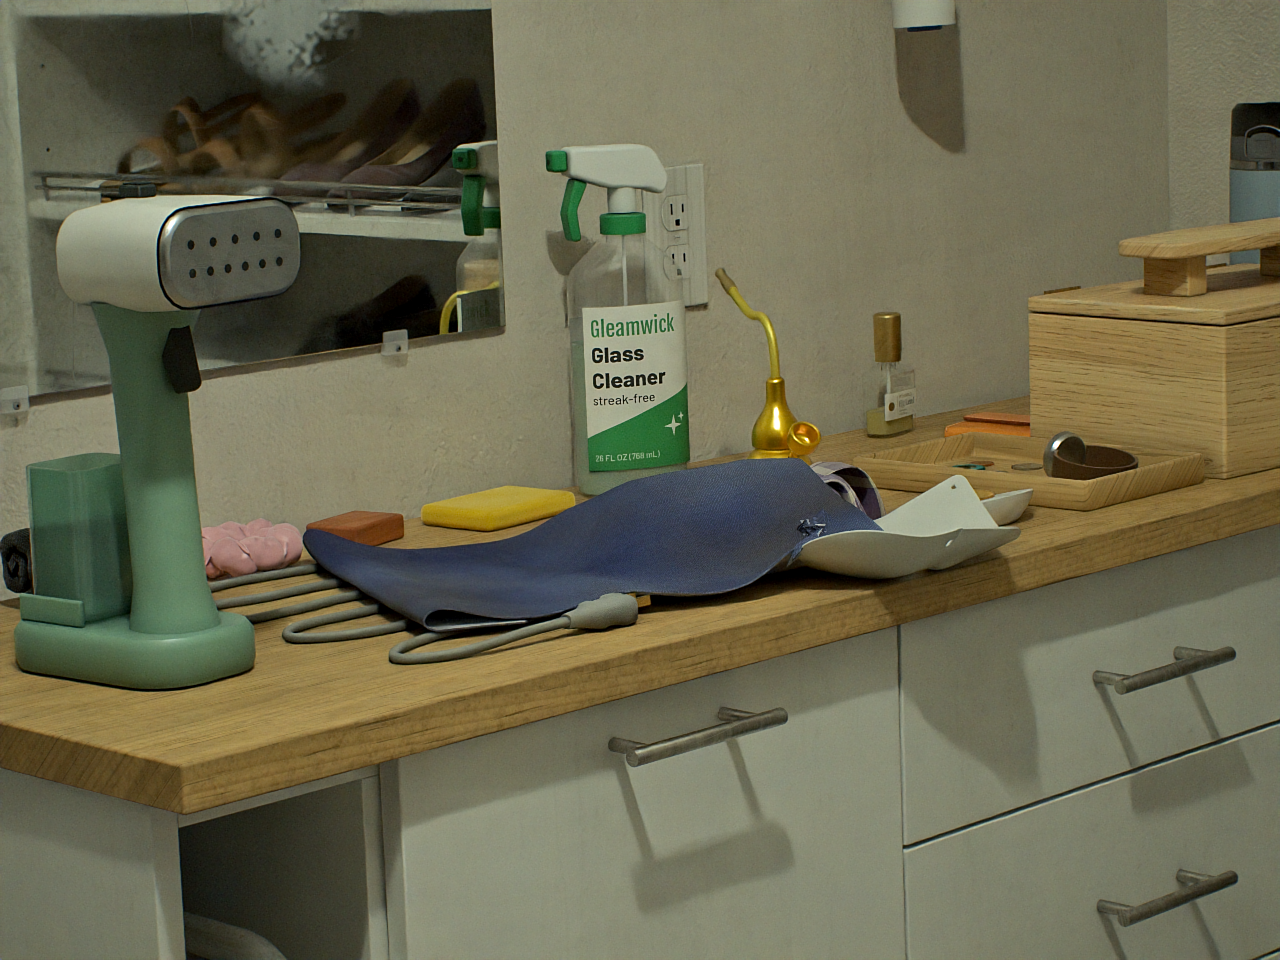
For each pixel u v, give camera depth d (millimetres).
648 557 2206
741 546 2226
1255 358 2490
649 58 2607
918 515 2235
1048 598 2283
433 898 1895
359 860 1888
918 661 2188
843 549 2100
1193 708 2418
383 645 2009
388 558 2230
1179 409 2501
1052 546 2251
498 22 2489
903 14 2720
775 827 2101
